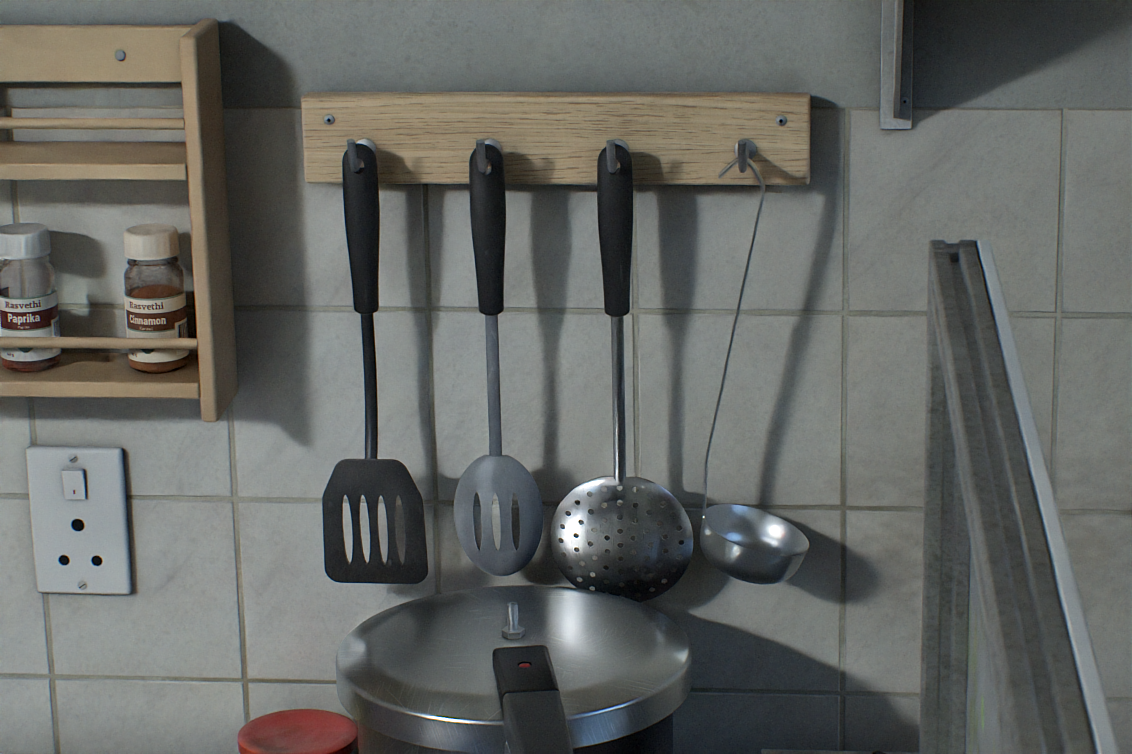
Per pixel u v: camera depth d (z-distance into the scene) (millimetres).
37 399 2180
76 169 2034
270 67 2086
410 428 2157
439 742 1912
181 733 2250
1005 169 2055
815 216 2079
